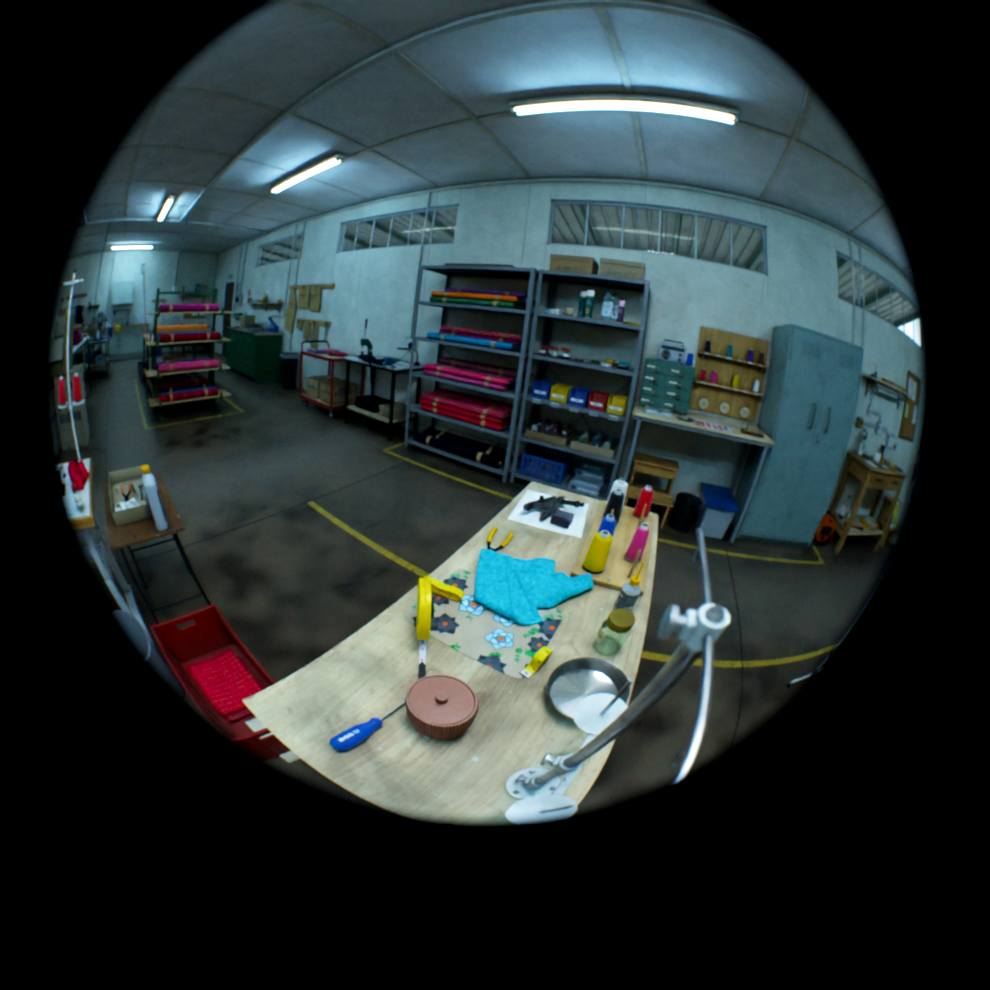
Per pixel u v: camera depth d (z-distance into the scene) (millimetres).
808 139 871
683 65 942
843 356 1542
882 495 1389
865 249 1416
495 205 3345
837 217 1446
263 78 1150
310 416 4022
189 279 6810
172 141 1367
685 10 452
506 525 981
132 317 5232
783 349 1945
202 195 2910
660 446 2821
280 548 1600
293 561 1531
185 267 6571
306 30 806
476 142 2459
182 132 1325
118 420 2225
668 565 1864
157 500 683
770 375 2198
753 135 1252
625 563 784
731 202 2228
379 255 4168
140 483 837
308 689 326
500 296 2896
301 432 3445
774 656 792
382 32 1008
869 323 1556
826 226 1689
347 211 4436
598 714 240
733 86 897
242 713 446
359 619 1263
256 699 249
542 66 1332
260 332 5210
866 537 1385
